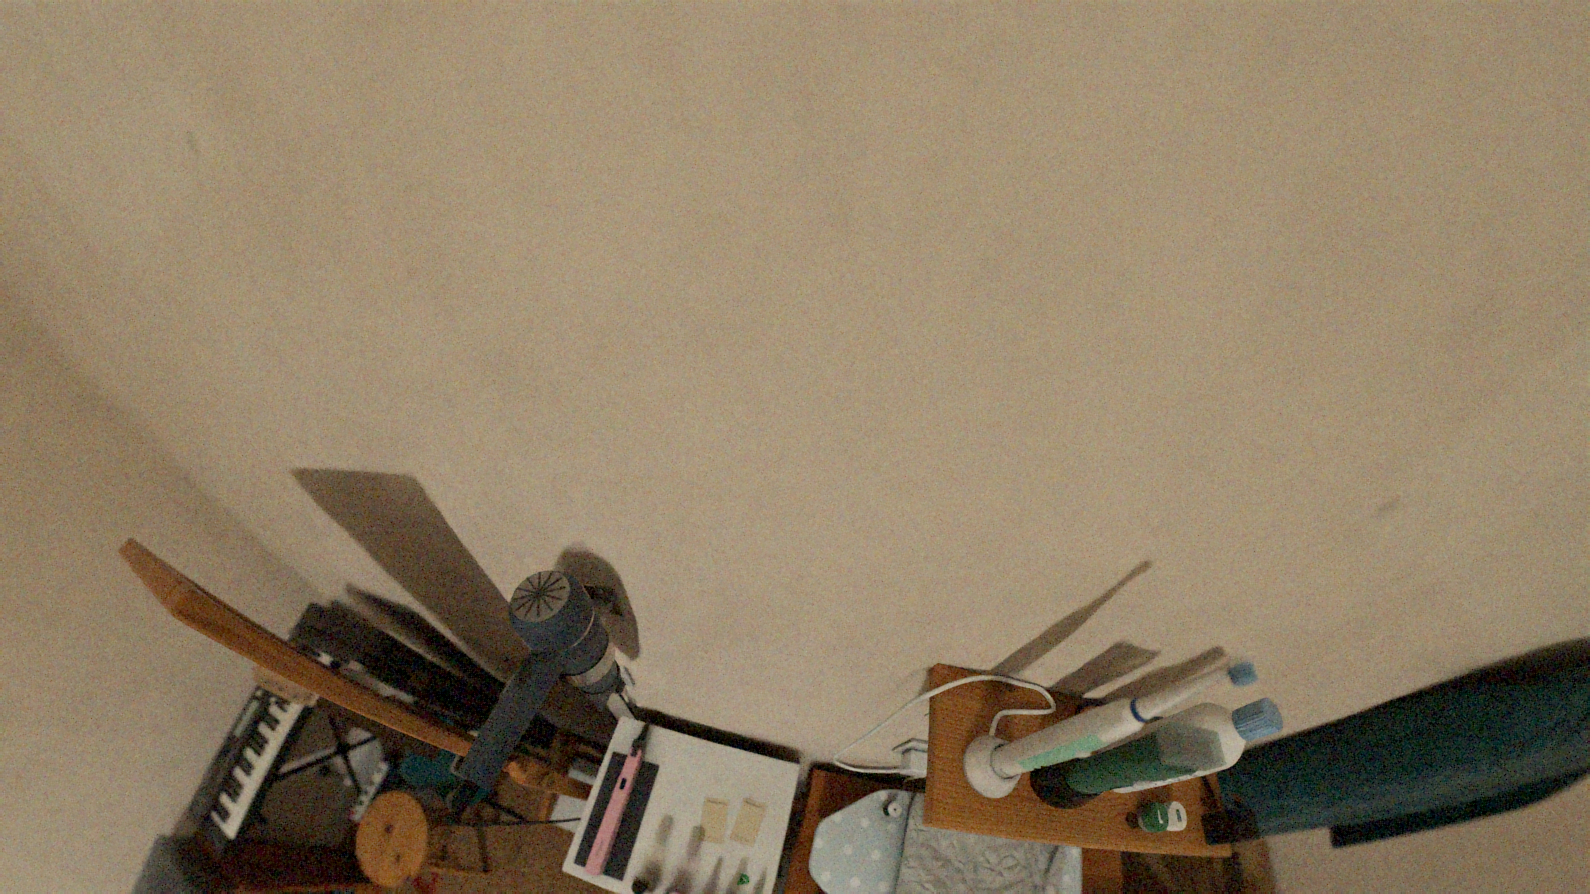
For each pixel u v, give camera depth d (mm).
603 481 283
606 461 264
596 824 694
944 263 112
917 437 186
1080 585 225
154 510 500
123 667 465
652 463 256
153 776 534
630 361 192
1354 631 126
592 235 133
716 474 250
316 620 694
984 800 291
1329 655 153
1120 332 102
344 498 417
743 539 299
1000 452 174
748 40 61
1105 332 106
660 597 413
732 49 64
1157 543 172
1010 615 277
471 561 470
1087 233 80
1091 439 146
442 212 123
